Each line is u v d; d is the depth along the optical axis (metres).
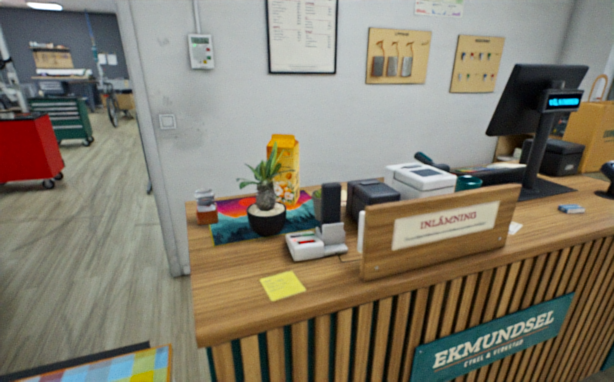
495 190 0.775
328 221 0.816
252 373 0.677
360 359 0.796
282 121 2.147
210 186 2.129
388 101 2.388
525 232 0.952
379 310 0.754
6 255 2.478
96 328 1.820
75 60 9.575
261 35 1.907
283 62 2.005
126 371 0.705
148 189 3.629
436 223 0.741
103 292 2.102
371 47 2.169
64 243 2.653
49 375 0.693
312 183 2.407
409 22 2.220
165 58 1.772
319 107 2.206
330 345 0.759
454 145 2.790
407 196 0.999
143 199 3.518
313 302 0.659
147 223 3.002
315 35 2.016
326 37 2.046
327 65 2.114
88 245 2.630
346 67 2.172
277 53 1.972
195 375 1.558
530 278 0.960
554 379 1.328
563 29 2.760
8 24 8.768
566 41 2.806
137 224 2.980
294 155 1.037
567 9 2.694
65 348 1.691
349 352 0.795
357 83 2.244
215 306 0.643
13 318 1.880
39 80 8.981
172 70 1.805
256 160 2.180
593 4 2.592
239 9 1.816
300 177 2.352
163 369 0.711
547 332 1.117
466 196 0.745
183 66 1.818
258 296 0.673
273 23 1.902
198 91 1.893
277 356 0.686
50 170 3.637
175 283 2.199
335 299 0.671
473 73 2.561
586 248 1.014
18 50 9.034
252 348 0.651
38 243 2.646
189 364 1.614
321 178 2.420
